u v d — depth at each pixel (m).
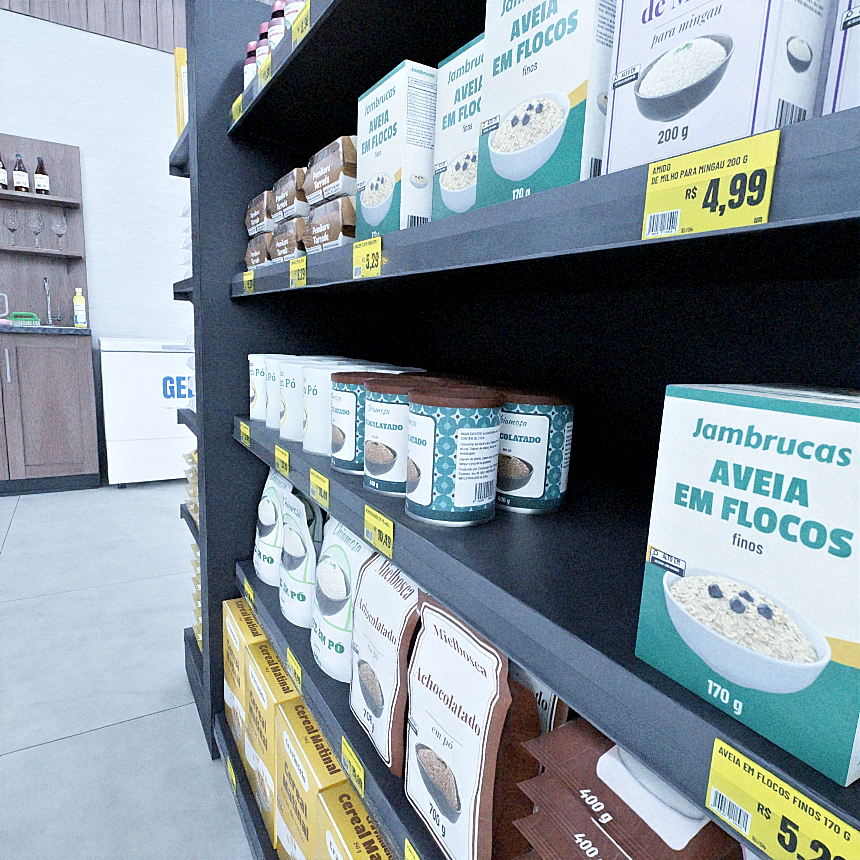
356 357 1.301
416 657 0.593
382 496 0.654
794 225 0.235
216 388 1.158
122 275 3.724
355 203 0.708
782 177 0.243
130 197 3.672
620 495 0.703
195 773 1.268
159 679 1.594
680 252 0.450
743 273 0.563
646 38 0.318
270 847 0.953
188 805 1.184
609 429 0.847
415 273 0.501
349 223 0.697
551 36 0.381
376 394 0.646
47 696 1.502
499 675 0.485
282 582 1.015
